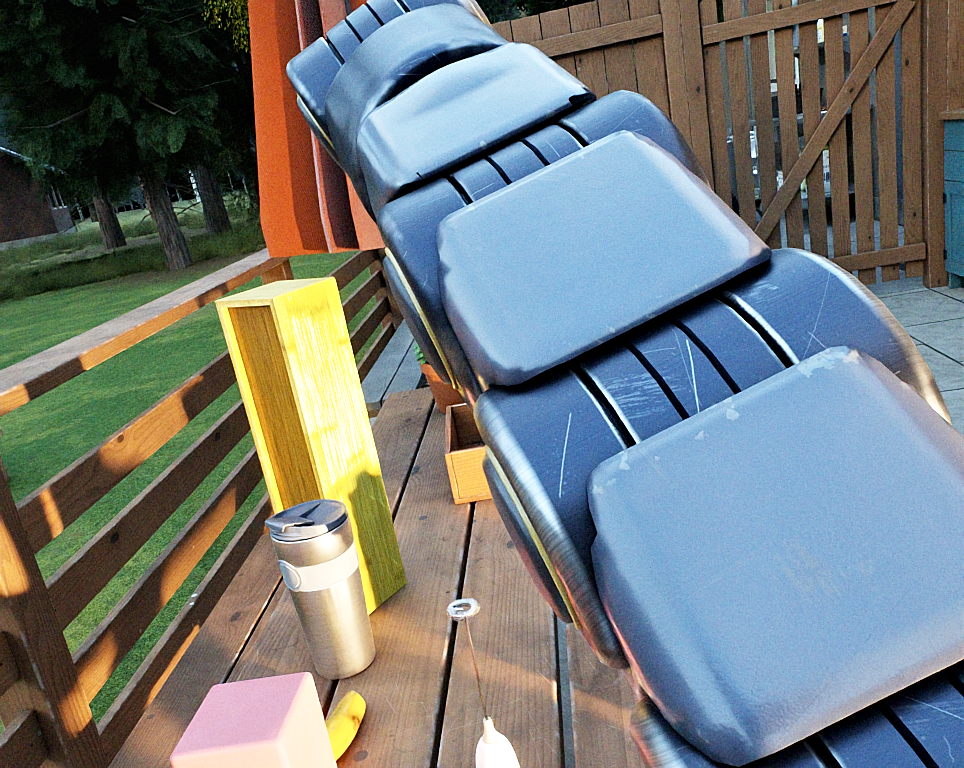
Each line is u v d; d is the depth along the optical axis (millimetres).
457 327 146
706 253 133
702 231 136
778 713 99
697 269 132
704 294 134
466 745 786
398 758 786
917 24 4370
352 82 213
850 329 121
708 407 119
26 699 1442
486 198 154
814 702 99
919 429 111
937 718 98
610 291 134
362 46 217
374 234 2058
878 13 4364
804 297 125
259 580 1863
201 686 1517
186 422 2135
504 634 943
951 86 4403
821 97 7348
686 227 137
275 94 2160
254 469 2518
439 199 159
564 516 117
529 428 123
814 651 101
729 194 4666
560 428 122
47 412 5818
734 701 100
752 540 108
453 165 169
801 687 100
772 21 4370
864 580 104
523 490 120
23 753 1409
